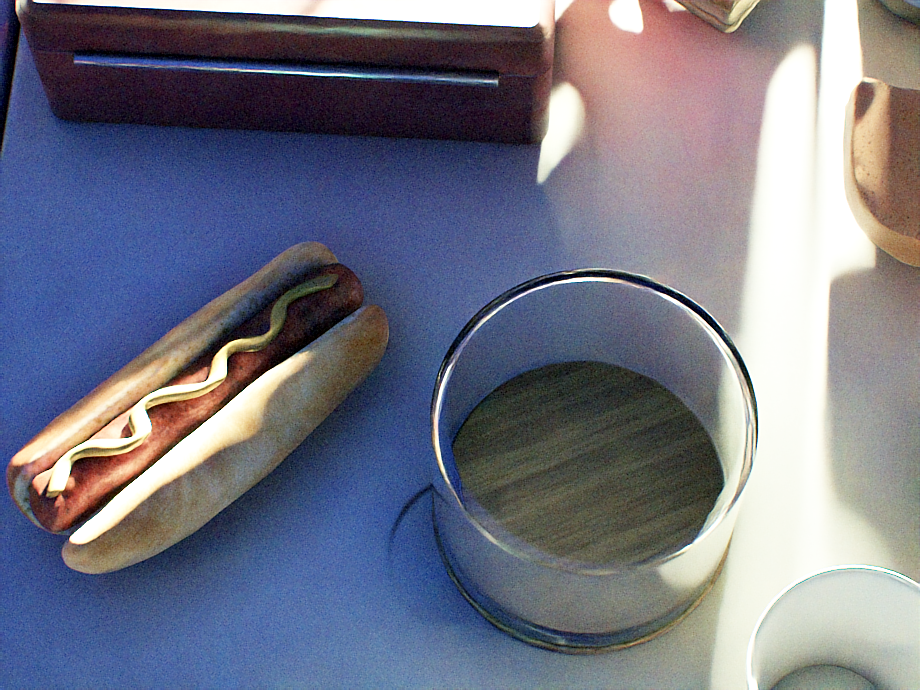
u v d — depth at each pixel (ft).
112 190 3.019
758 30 3.108
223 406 2.769
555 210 3.005
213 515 2.768
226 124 3.029
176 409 2.743
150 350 2.791
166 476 2.702
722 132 3.048
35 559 2.824
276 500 2.852
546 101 2.942
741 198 3.010
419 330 2.940
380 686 2.761
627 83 3.077
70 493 2.696
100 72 2.921
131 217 3.003
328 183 3.021
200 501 2.733
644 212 3.003
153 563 2.821
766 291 2.959
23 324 2.945
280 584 2.810
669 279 2.966
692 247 2.983
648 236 2.990
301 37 2.812
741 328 2.939
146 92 2.962
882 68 3.085
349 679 2.764
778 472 2.864
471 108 2.949
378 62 2.856
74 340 2.936
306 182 3.022
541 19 2.801
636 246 2.984
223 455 2.729
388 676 2.765
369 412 2.897
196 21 2.810
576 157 3.035
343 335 2.776
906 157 2.861
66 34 2.838
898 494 2.852
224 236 2.992
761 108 3.062
